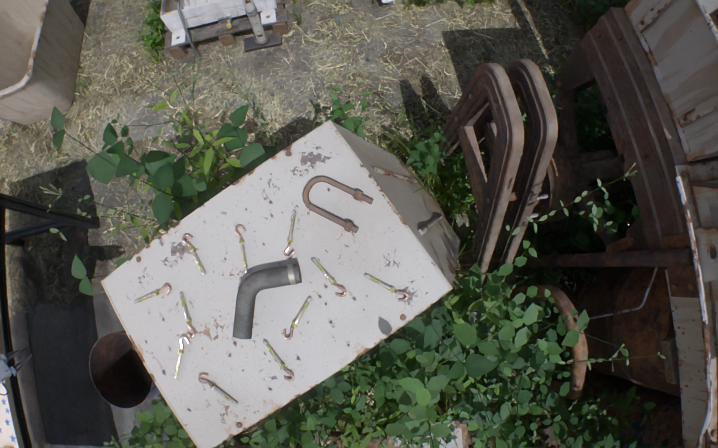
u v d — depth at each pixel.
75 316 1.753
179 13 1.783
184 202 1.400
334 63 2.080
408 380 0.769
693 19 0.693
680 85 0.812
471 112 1.412
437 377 0.766
